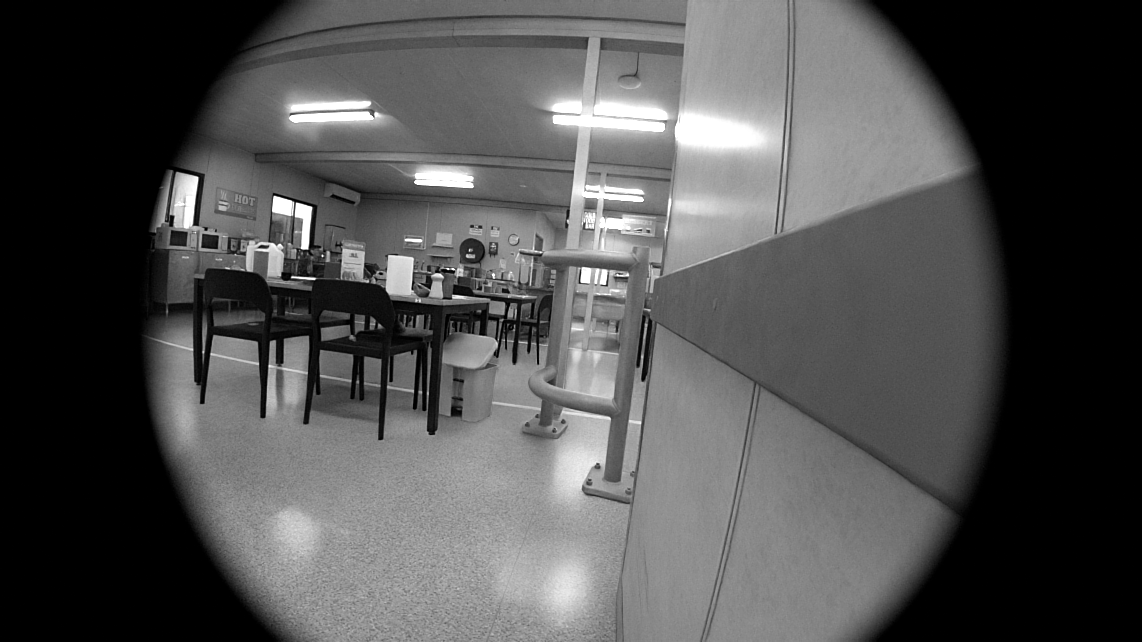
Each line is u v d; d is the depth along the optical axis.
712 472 0.374
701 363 0.470
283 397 2.245
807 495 0.198
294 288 2.027
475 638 0.839
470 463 1.765
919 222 0.111
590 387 3.444
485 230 8.654
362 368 2.375
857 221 0.147
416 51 2.885
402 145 5.277
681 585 0.417
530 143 4.846
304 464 1.516
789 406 0.236
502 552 1.179
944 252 0.099
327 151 5.678
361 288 1.810
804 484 0.203
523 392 3.051
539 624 0.909
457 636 0.837
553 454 1.967
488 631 0.866
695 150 0.660
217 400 1.995
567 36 2.402
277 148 5.554
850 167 0.189
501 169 6.110
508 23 2.422
